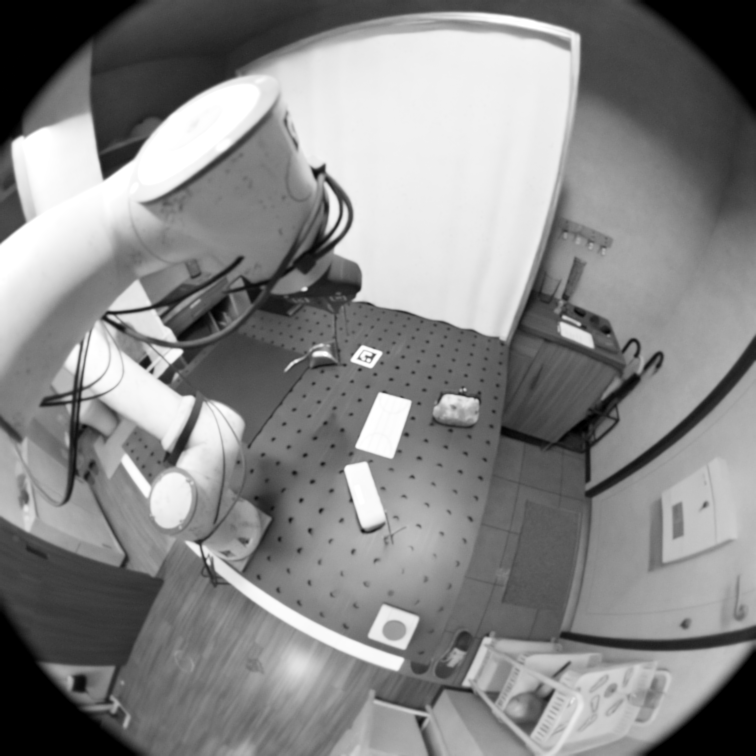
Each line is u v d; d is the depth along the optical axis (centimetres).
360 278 25.6
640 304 85.2
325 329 89.5
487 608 87.1
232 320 145.4
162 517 25.7
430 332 88.9
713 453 40.5
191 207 6.5
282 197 9.3
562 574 91.9
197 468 33.0
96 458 119.1
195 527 27.6
